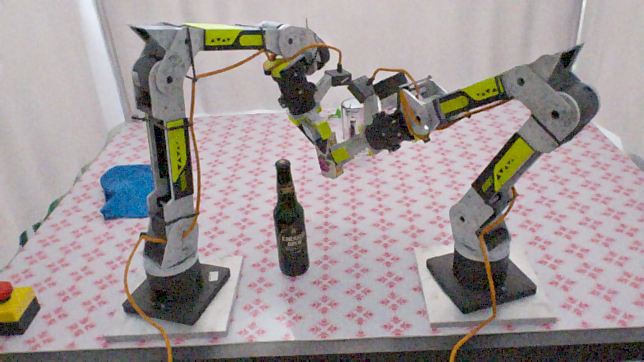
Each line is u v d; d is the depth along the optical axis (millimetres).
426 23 1669
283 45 969
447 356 892
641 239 1089
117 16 1649
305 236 1027
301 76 1034
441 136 1553
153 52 864
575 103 699
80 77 1501
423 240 1130
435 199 1265
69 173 1420
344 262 1083
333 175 1162
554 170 1347
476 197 886
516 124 1592
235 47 898
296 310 972
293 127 1671
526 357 889
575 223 1149
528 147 768
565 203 1217
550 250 1076
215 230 1209
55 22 1395
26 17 1281
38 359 912
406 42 1694
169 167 884
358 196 1297
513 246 1070
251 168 1454
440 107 874
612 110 1487
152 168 925
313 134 1056
